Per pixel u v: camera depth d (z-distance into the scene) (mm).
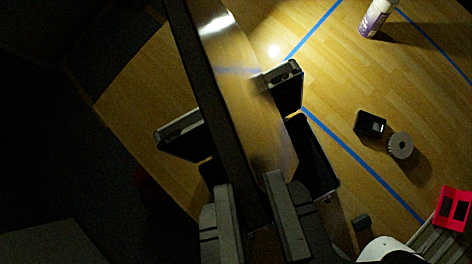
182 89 880
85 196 1731
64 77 1868
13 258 994
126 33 1840
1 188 1600
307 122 728
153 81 895
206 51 105
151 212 1664
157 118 878
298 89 611
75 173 1760
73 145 1787
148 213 1666
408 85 799
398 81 804
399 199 761
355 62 828
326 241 71
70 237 1490
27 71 1940
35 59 1681
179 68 890
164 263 1616
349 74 825
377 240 573
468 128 753
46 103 1865
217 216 82
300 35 858
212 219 86
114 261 1653
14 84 1947
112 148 1745
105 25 1875
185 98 875
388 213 761
